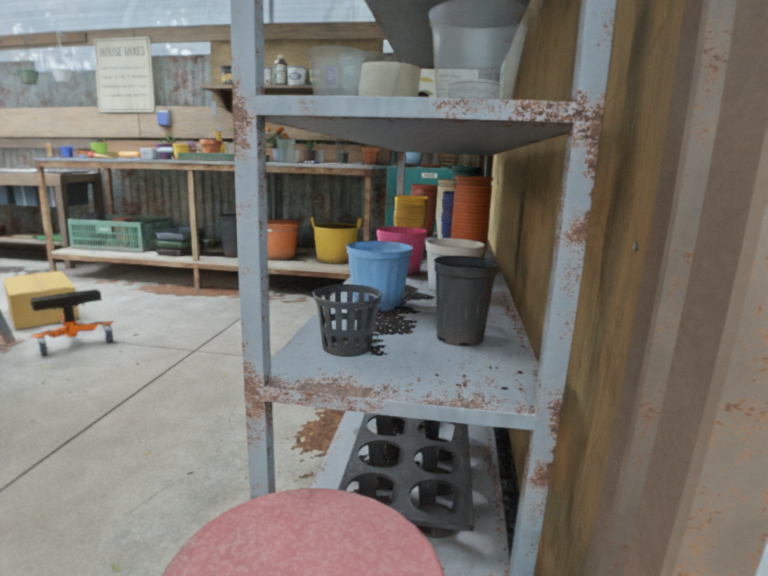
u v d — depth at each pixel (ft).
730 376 0.703
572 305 1.965
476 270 2.726
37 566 3.319
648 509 0.898
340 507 1.975
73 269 12.161
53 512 3.860
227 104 11.904
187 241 11.040
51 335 7.020
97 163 10.310
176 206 13.322
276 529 1.840
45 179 11.616
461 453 3.816
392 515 1.938
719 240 0.727
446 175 10.006
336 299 2.892
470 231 4.428
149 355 7.096
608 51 1.709
